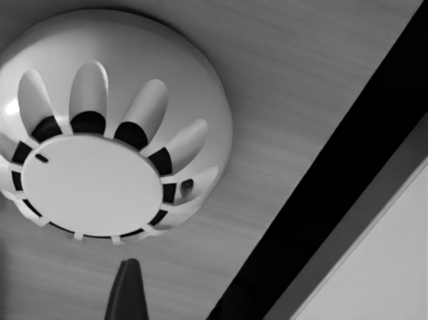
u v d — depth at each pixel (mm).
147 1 231
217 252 325
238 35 239
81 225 242
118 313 92
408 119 1142
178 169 226
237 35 239
